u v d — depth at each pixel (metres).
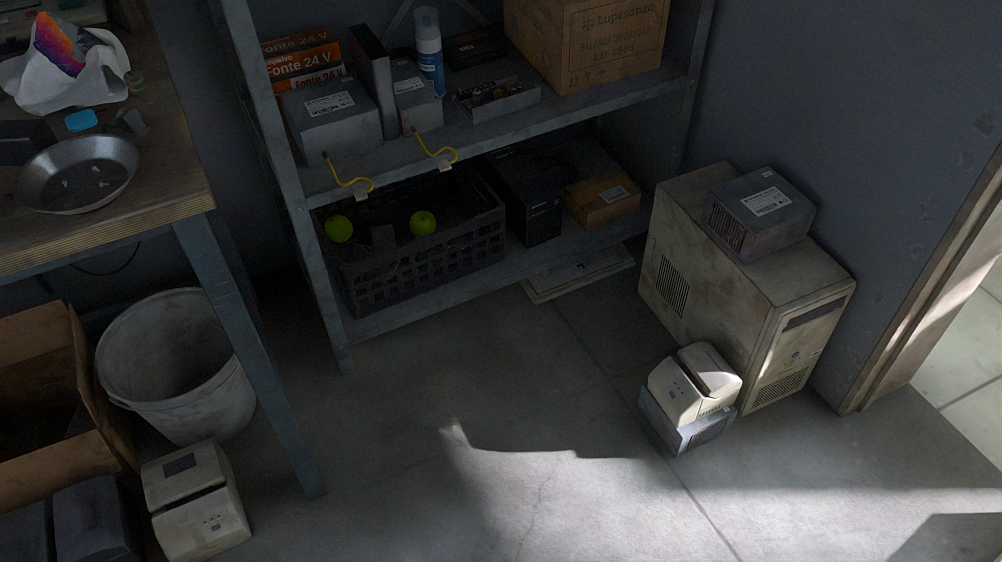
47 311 1.469
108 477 1.414
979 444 1.546
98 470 1.448
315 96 1.378
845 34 1.234
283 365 1.734
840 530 1.432
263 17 1.470
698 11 1.557
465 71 1.574
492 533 1.449
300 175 1.360
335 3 1.517
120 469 1.467
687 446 1.557
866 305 1.411
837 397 1.586
